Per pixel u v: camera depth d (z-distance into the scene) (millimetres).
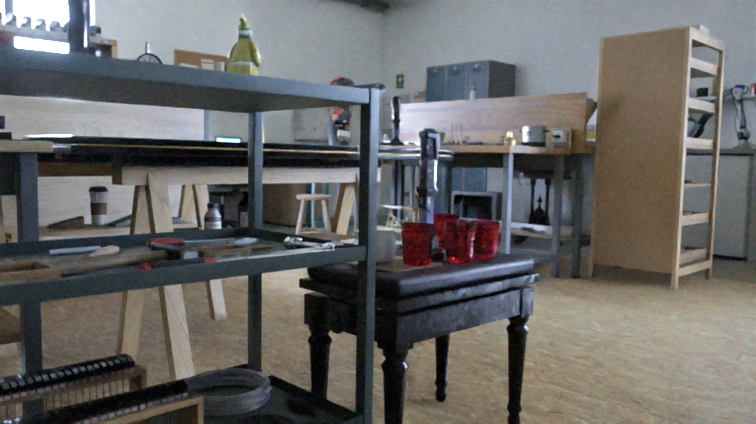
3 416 1791
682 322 3040
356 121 8421
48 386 1159
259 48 7304
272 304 3252
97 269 1052
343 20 8139
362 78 8438
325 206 5141
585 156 4153
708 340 2731
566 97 4152
